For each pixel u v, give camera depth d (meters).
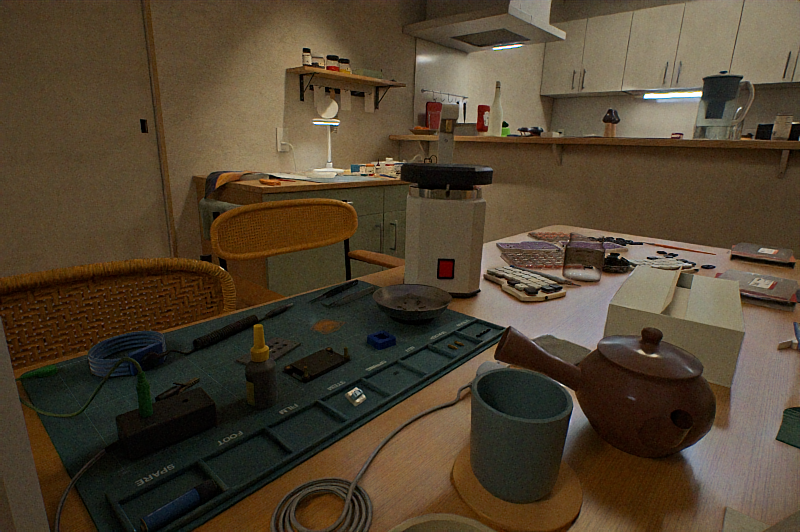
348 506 0.276
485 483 0.289
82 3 1.602
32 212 1.615
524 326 0.583
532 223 2.394
